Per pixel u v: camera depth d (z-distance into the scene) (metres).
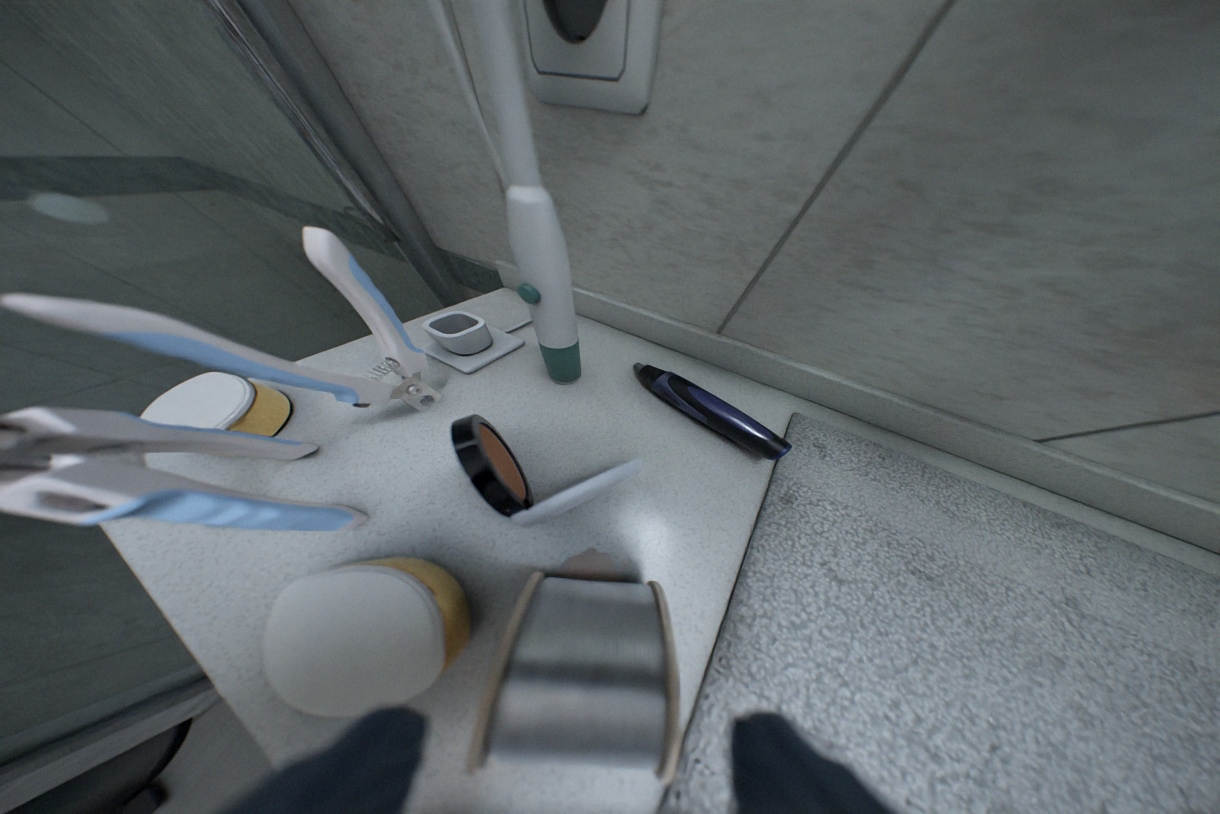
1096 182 0.091
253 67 0.169
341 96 0.212
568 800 0.085
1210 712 0.112
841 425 0.213
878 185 0.116
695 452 0.182
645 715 0.069
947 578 0.138
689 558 0.136
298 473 0.147
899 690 0.107
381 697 0.080
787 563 0.136
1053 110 0.085
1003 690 0.110
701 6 0.101
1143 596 0.141
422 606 0.095
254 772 0.487
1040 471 0.178
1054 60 0.079
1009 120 0.090
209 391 0.149
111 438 0.079
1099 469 0.160
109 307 0.065
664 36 0.111
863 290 0.151
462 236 0.291
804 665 0.110
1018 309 0.126
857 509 0.160
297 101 0.186
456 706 0.096
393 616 0.093
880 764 0.094
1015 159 0.095
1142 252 0.098
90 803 0.409
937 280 0.132
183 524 0.126
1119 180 0.089
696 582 0.130
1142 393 0.129
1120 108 0.080
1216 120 0.075
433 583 0.106
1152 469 0.154
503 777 0.087
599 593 0.096
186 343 0.077
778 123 0.115
